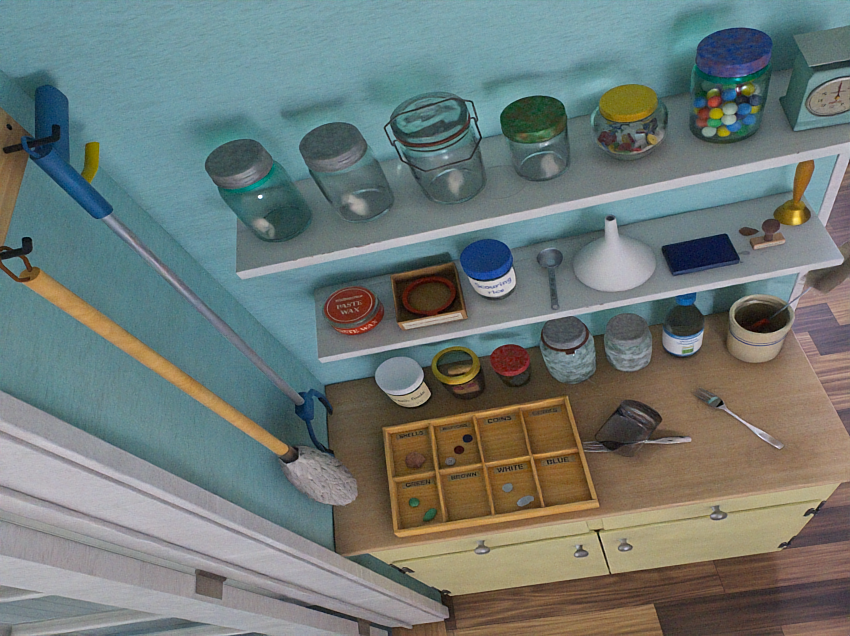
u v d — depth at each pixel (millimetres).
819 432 1308
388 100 909
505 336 1495
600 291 1128
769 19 857
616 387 1448
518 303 1151
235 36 806
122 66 826
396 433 1496
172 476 890
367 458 1486
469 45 847
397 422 1517
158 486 855
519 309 1144
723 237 1120
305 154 848
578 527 1426
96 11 763
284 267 946
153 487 846
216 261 1170
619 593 2017
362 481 1460
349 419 1548
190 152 954
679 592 1984
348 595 1566
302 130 939
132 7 763
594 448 1388
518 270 1188
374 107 917
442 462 1437
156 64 828
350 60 849
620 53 879
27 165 811
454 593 1979
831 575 1923
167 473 881
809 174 1027
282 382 1236
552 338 1338
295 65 848
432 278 1202
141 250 907
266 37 811
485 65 875
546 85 912
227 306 1230
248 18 788
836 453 1281
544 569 1793
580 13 823
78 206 886
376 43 832
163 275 953
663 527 1502
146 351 829
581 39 855
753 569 1974
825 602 1892
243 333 1264
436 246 1193
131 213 1005
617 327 1368
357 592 1545
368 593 1568
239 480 1096
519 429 1439
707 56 789
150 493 859
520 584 1955
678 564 1921
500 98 924
